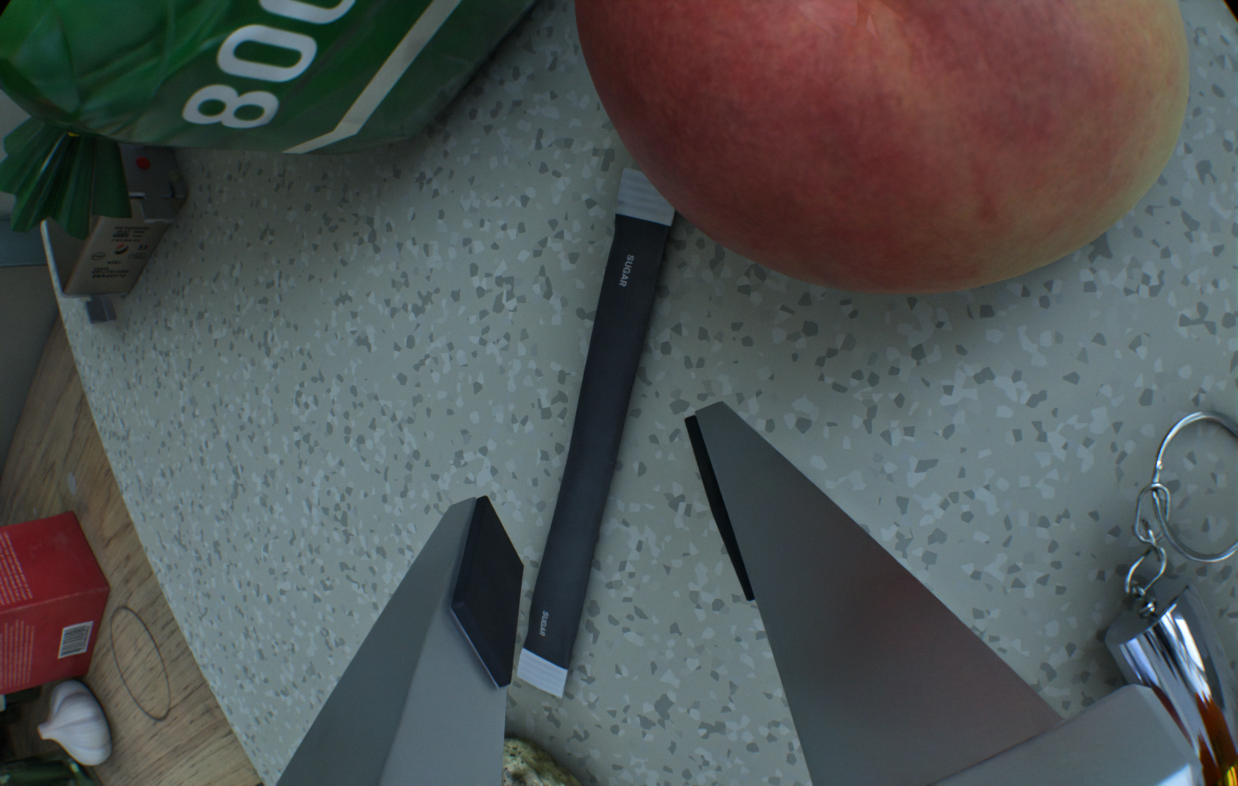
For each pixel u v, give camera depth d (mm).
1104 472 128
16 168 156
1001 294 134
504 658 115
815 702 62
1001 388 136
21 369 421
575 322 175
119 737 417
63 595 361
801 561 82
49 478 420
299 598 227
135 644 382
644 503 171
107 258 237
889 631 66
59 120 111
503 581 129
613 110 100
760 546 88
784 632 72
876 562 76
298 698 234
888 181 79
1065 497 131
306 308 214
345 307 207
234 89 122
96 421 282
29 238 321
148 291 255
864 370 147
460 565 119
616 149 167
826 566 79
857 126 77
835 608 72
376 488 207
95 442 379
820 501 91
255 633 241
